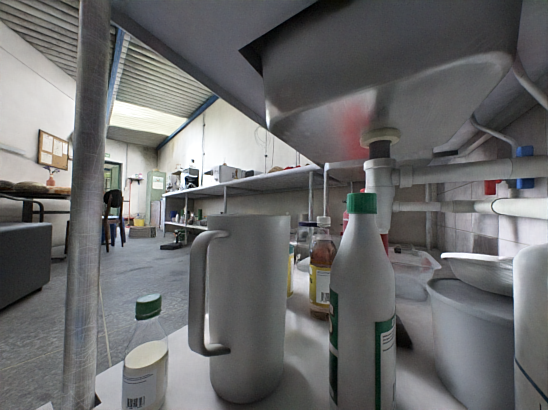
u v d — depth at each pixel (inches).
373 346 7.29
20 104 85.91
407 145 16.77
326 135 14.86
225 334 8.94
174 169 210.39
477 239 28.00
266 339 9.12
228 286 8.86
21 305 41.32
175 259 81.99
